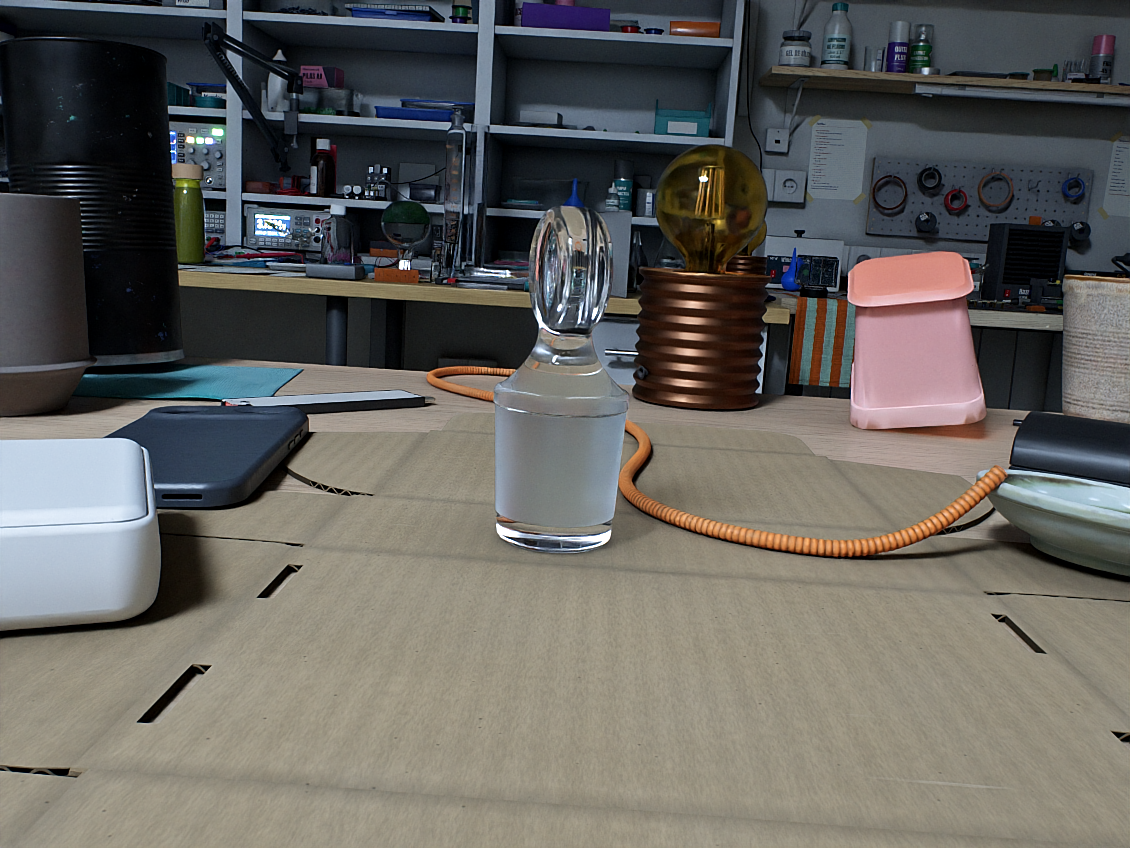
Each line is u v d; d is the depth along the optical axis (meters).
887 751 0.222
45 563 0.249
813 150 2.834
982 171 2.807
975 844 0.189
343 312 1.938
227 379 0.639
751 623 0.293
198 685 0.234
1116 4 2.741
